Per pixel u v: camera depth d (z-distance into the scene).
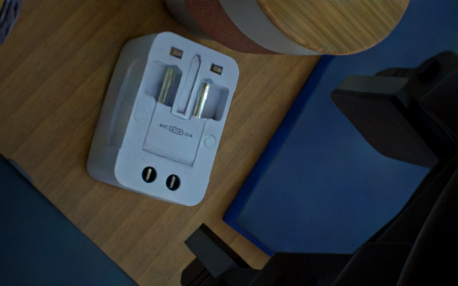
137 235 0.406
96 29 0.393
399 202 0.473
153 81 0.373
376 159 0.463
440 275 0.056
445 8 0.489
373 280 0.094
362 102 0.176
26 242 0.353
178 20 0.407
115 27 0.398
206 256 0.168
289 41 0.326
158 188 0.366
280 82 0.446
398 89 0.161
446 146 0.159
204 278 0.171
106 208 0.397
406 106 0.160
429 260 0.058
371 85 0.174
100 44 0.394
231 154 0.432
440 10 0.487
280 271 0.121
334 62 0.447
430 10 0.483
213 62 0.379
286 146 0.432
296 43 0.325
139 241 0.406
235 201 0.429
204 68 0.377
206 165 0.378
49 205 0.359
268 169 0.427
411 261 0.061
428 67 0.150
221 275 0.151
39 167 0.380
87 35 0.390
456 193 0.060
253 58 0.437
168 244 0.414
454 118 0.117
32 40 0.377
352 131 0.454
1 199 0.347
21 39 0.374
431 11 0.483
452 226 0.058
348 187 0.453
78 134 0.389
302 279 0.114
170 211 0.414
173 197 0.370
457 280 0.054
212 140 0.380
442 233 0.059
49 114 0.382
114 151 0.361
